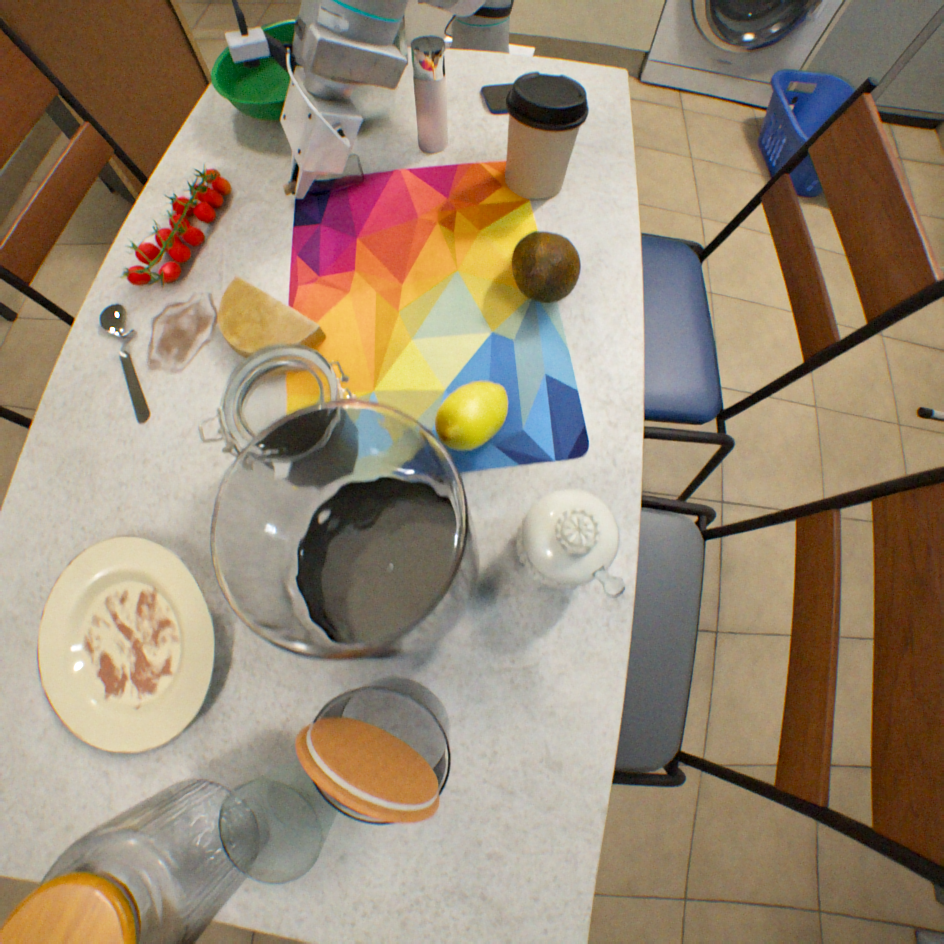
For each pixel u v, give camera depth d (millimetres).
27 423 692
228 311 512
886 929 922
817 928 922
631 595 453
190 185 566
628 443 497
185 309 545
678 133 1672
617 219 586
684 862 971
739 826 992
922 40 1481
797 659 508
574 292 550
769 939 917
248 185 608
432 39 481
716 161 1628
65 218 722
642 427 502
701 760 609
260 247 572
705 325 848
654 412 799
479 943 356
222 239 578
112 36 992
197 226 587
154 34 1048
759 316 1412
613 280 556
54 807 382
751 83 1655
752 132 1699
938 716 343
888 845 351
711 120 1710
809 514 552
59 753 397
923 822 334
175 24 1067
